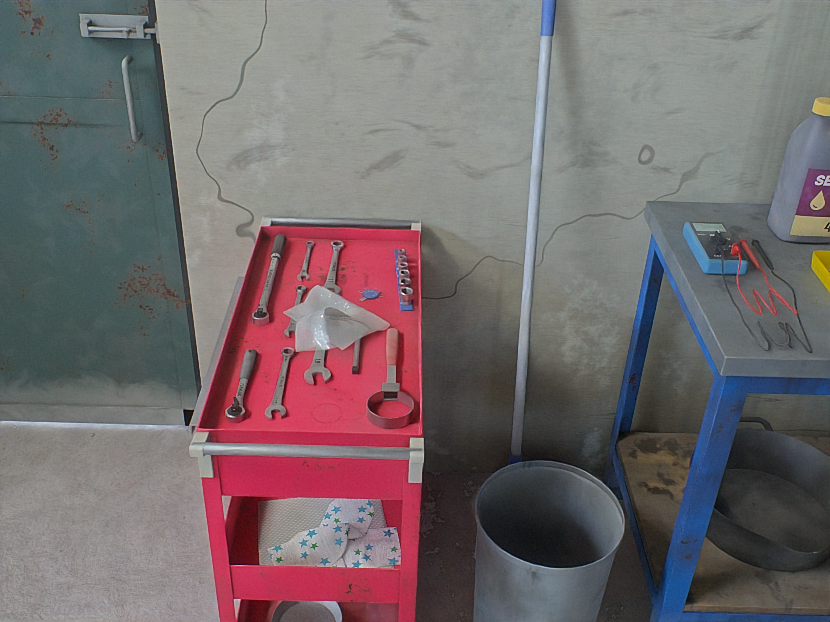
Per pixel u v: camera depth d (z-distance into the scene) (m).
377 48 1.830
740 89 1.872
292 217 2.017
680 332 2.204
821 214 1.791
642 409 2.336
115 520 2.275
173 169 2.122
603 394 2.310
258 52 1.835
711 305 1.620
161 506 2.321
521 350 2.016
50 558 2.165
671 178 1.982
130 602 2.062
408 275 1.821
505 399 2.320
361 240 2.002
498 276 2.121
